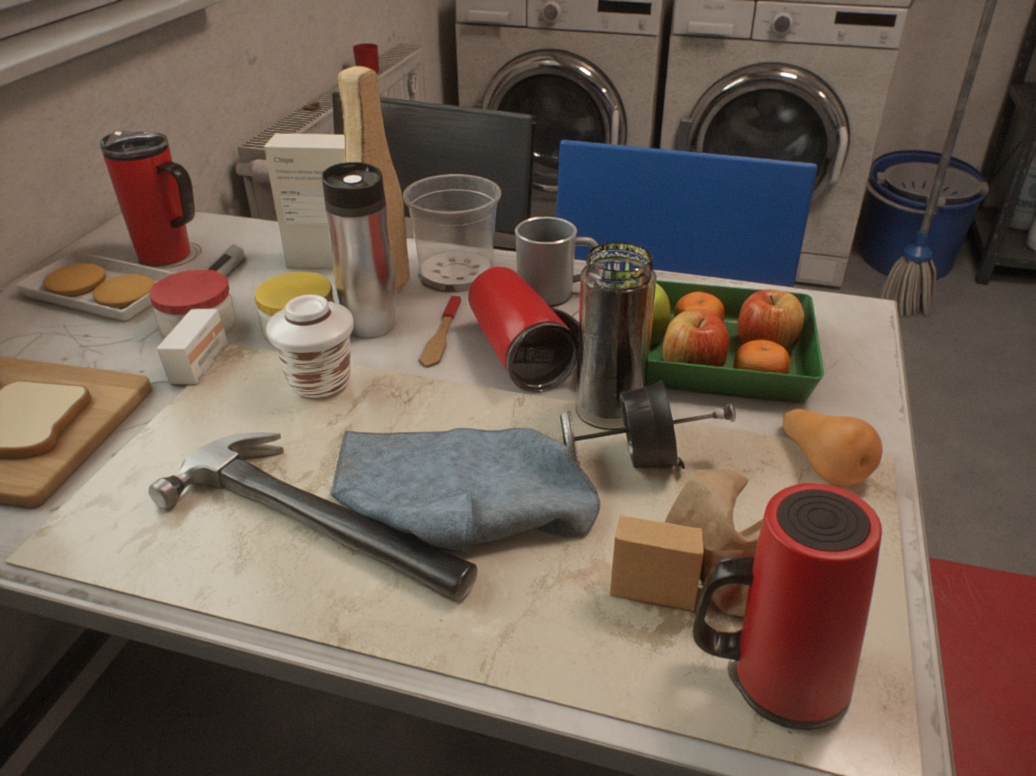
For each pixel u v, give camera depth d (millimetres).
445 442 900
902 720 640
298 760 1424
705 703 653
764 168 1379
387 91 2120
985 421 2145
